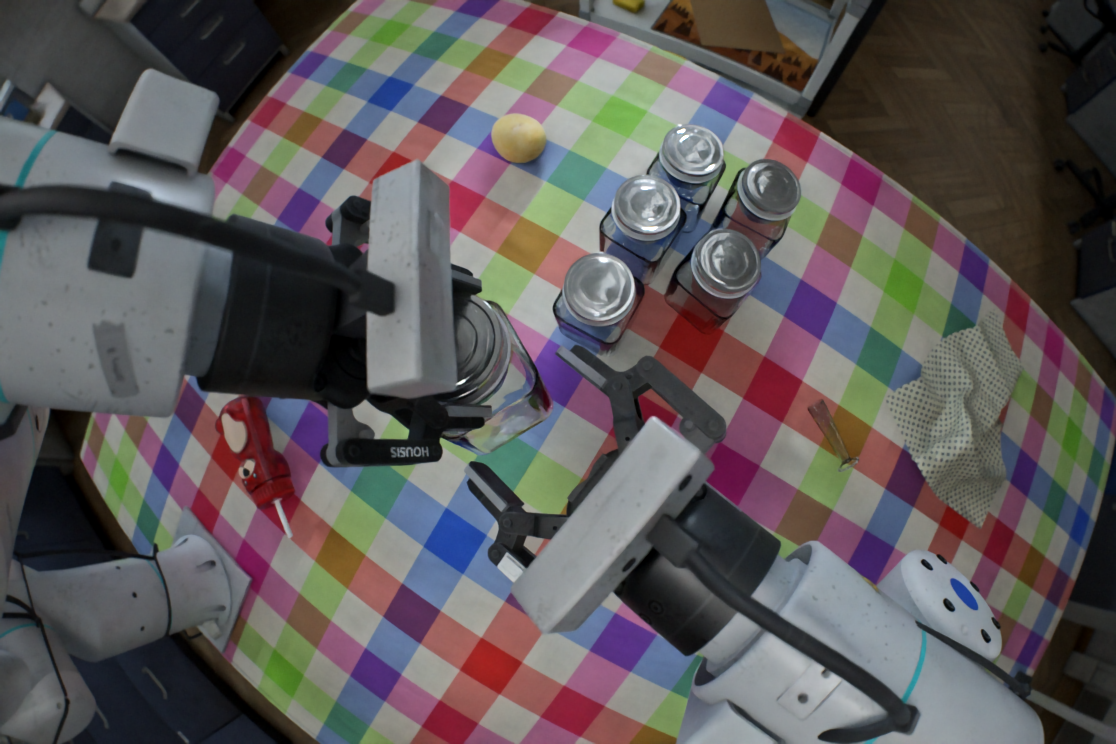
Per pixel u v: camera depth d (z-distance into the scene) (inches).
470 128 25.05
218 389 5.61
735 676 5.99
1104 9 36.86
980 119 57.18
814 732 5.22
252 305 5.32
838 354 22.26
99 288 3.19
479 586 20.83
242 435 19.72
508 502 9.59
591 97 25.19
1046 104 58.67
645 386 9.73
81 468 50.68
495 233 23.80
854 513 20.86
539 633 20.37
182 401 22.79
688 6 34.94
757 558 7.10
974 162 55.53
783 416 21.83
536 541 21.17
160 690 32.82
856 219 23.53
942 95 57.91
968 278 22.80
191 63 44.97
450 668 20.07
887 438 21.43
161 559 17.15
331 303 6.45
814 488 21.17
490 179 24.38
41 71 27.87
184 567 18.15
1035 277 52.00
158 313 3.91
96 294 3.17
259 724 42.34
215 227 3.15
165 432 22.48
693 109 24.91
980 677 5.05
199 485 21.87
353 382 7.57
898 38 60.22
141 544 21.18
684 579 7.04
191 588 17.77
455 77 25.84
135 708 27.06
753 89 45.58
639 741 19.13
